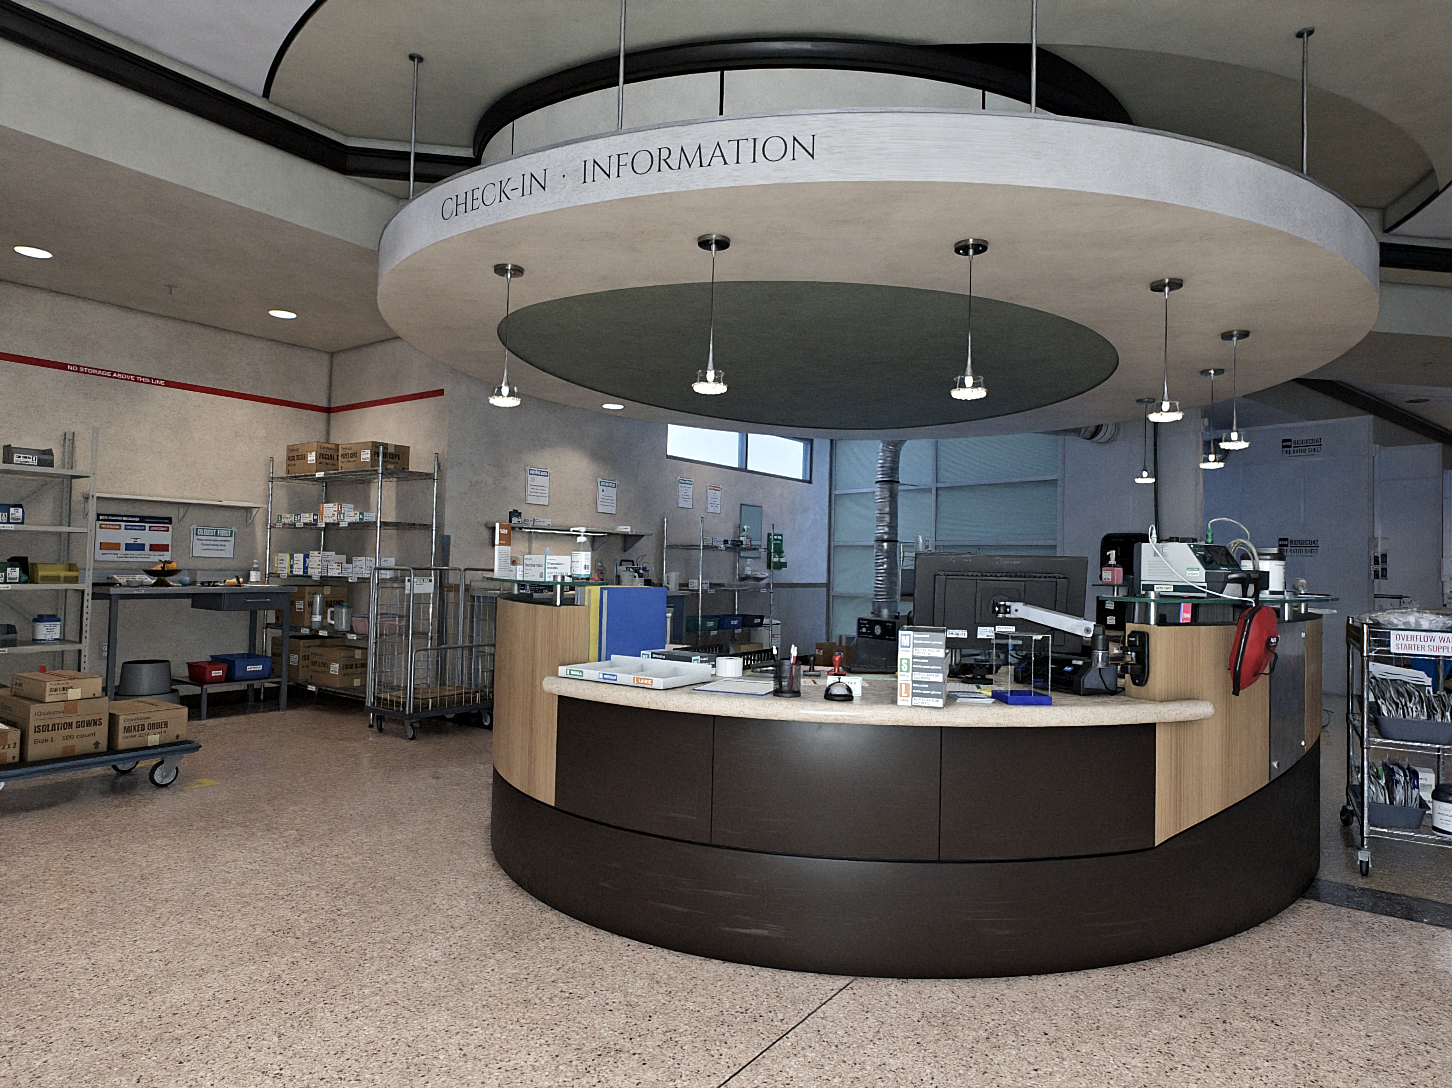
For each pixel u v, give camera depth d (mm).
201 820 3639
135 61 3712
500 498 6501
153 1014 2106
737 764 2466
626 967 2411
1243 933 2745
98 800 3892
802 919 2413
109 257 4905
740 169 2781
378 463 5957
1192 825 2619
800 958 2410
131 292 5560
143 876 2997
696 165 2818
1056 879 2446
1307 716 3131
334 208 4503
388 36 3661
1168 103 4329
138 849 3266
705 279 3702
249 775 4396
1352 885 3202
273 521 6715
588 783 2704
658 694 2509
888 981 2367
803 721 2426
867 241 3227
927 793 2395
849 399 6322
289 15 3541
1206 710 2565
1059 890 2447
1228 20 3419
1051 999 2290
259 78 4016
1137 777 2530
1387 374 6928
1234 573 2615
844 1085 1886
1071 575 2718
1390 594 10224
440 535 6124
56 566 5372
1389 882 3244
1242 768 2754
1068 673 2700
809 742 2421
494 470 6455
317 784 4255
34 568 5203
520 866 2987
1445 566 9794
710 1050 2009
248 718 5913
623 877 2614
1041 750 2439
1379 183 5142
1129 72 4070
